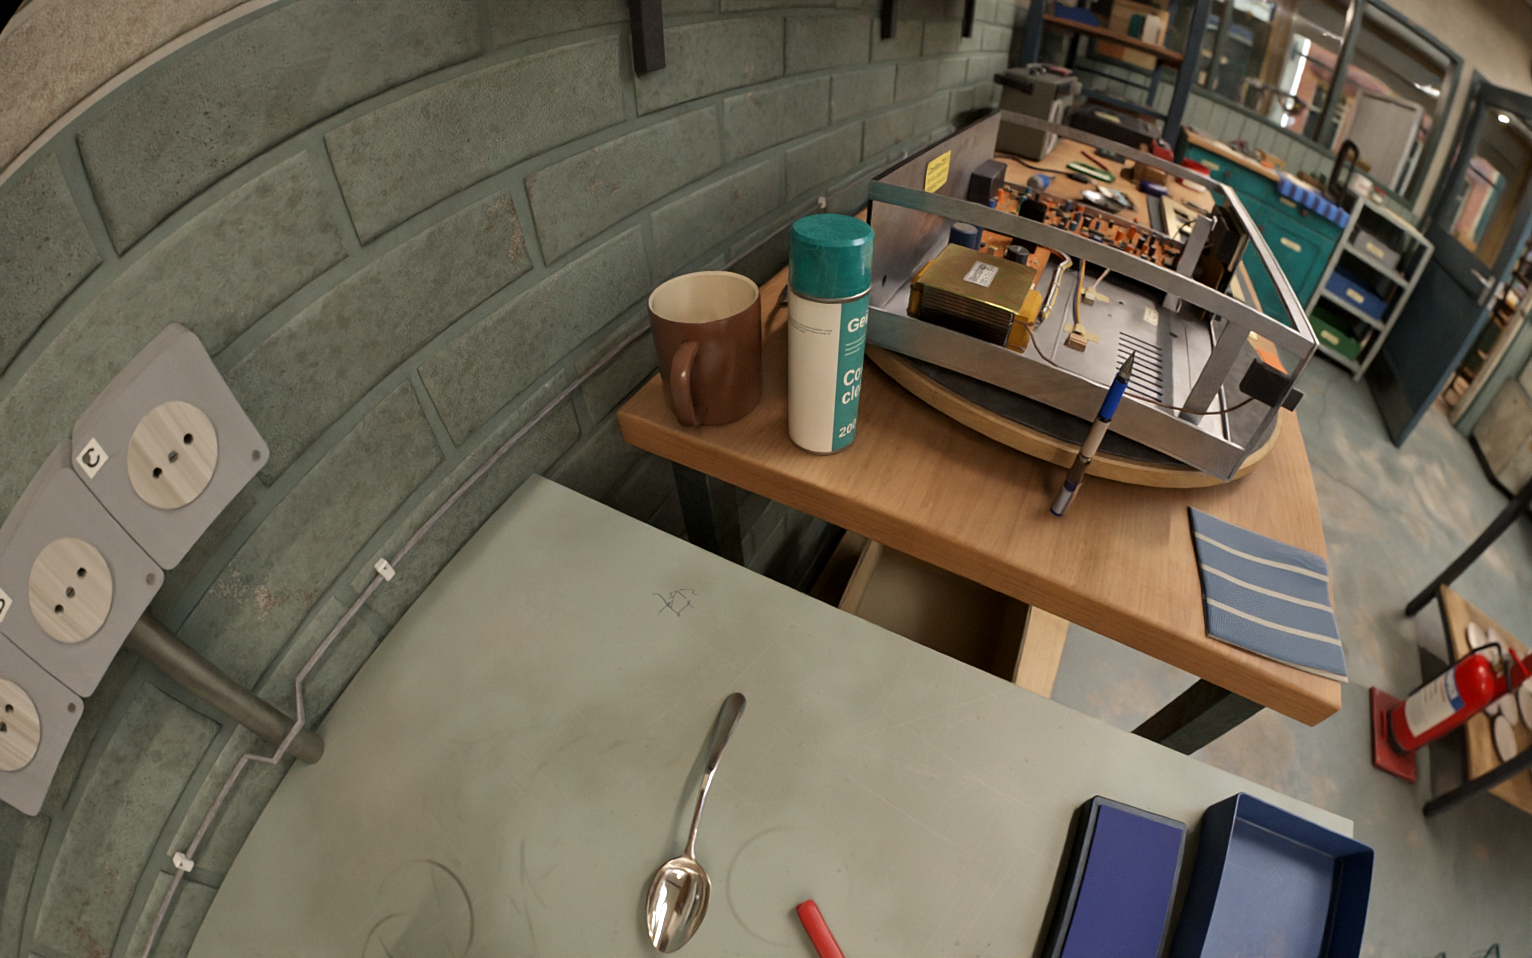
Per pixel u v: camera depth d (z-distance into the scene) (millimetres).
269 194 145
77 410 93
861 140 658
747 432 419
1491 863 763
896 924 232
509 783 263
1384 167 2075
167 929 149
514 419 364
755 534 898
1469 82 788
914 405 443
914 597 1109
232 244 140
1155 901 220
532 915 225
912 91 716
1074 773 275
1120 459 361
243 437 158
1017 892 240
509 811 254
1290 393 267
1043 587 357
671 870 240
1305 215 1777
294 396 206
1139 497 395
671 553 352
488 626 317
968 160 485
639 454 529
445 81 194
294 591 239
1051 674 1018
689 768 275
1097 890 226
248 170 129
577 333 384
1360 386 2207
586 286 370
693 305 409
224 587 194
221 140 107
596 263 368
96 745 121
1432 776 984
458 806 252
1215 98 1906
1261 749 1098
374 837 235
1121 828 244
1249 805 238
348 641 287
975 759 281
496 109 230
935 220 463
